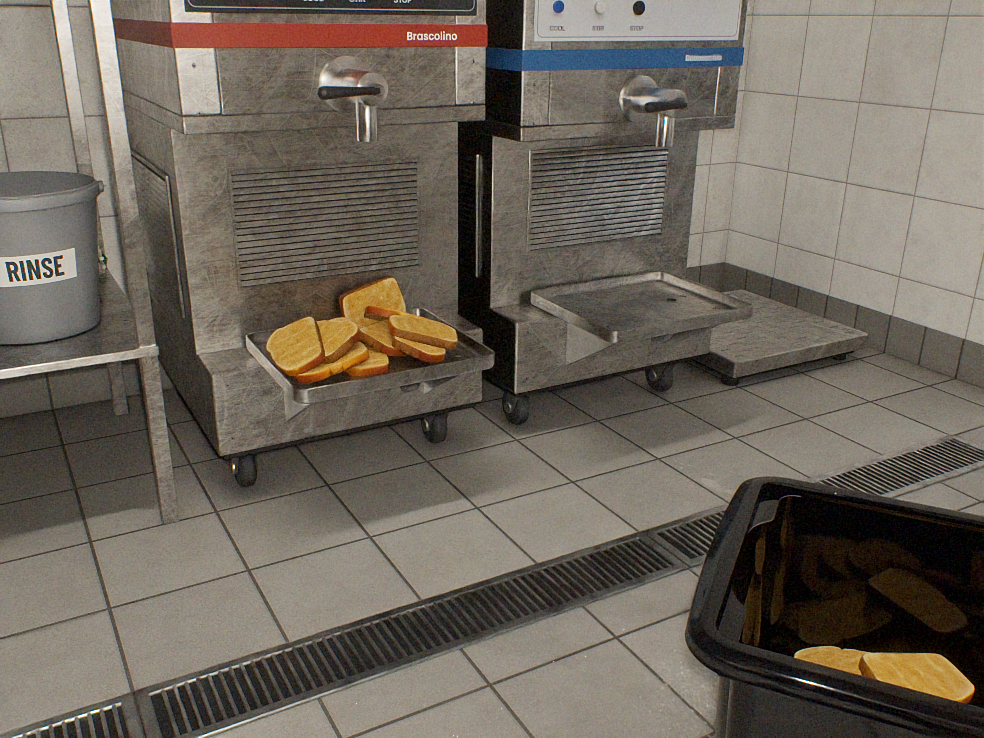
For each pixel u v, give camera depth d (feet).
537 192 5.754
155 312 6.051
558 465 5.682
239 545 4.797
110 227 6.209
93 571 4.565
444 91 4.893
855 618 3.703
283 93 4.483
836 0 7.499
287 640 4.077
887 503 3.502
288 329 4.789
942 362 7.193
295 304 5.222
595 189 5.976
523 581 4.489
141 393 6.668
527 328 5.677
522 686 3.814
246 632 4.127
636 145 6.008
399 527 4.979
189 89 4.267
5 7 5.519
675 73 5.595
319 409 5.149
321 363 4.635
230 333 5.090
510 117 5.270
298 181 4.981
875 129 7.381
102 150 6.030
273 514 5.095
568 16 5.096
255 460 5.300
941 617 3.558
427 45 4.757
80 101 5.574
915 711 2.467
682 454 5.843
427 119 4.896
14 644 4.040
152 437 4.785
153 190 5.204
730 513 3.420
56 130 5.862
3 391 6.204
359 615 4.250
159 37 4.397
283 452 5.812
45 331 4.623
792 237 8.322
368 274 5.364
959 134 6.772
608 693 3.780
